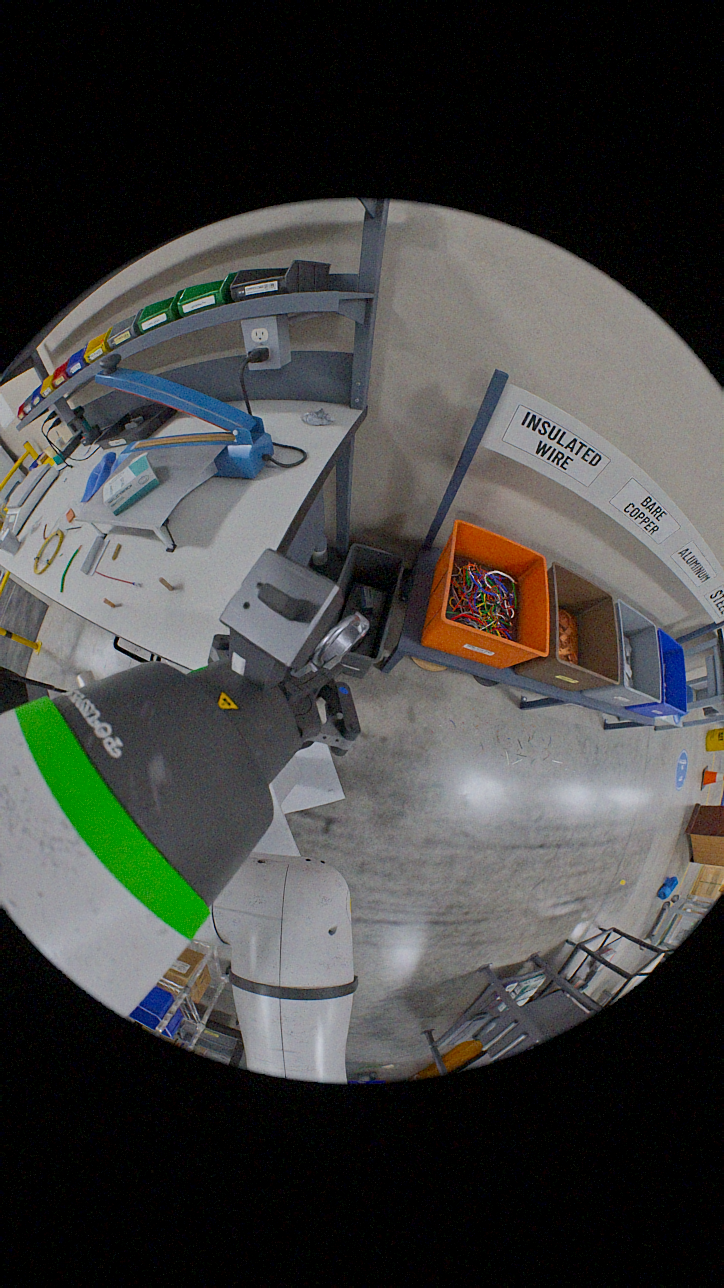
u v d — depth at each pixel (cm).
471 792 111.8
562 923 78.7
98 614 34.2
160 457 36.5
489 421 46.7
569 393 33.0
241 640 11.6
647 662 74.9
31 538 39.5
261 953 11.5
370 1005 60.1
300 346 41.8
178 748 6.5
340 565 119.9
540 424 41.1
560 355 25.0
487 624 82.3
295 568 11.6
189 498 42.2
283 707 13.2
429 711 122.8
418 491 85.4
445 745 118.4
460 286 18.6
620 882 83.8
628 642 87.9
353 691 123.8
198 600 36.0
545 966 53.9
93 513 32.2
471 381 42.6
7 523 37.0
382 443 70.4
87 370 18.7
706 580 41.7
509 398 38.7
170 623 34.7
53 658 113.6
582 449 40.7
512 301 17.6
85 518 31.8
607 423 33.7
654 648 71.9
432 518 95.8
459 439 60.9
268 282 13.6
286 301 17.3
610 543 67.7
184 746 6.7
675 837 88.0
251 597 11.5
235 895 16.1
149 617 34.8
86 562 35.2
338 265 17.7
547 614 68.7
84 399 43.4
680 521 36.0
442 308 25.8
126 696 6.5
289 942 12.9
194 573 37.3
